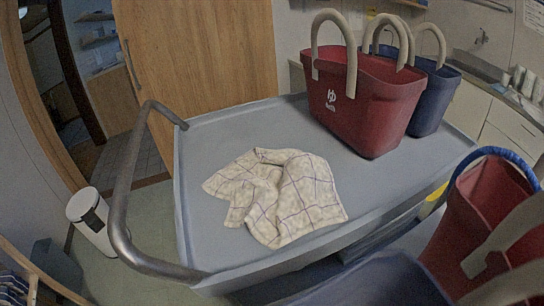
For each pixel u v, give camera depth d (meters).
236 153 0.440
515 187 0.137
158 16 0.923
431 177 0.303
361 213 0.298
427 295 0.093
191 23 1.020
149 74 1.097
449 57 1.183
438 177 0.300
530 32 0.414
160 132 1.336
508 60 0.726
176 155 0.417
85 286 0.870
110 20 2.642
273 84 1.432
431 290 0.090
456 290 0.135
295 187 0.294
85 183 1.433
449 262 0.151
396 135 0.351
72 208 0.846
